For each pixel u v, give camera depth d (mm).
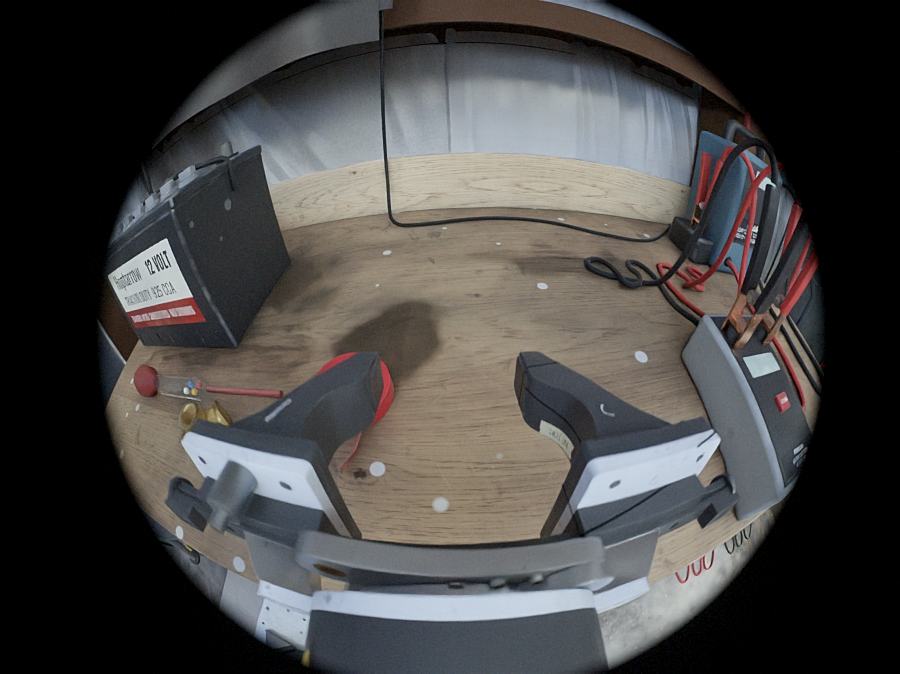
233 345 265
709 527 126
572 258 369
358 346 269
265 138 502
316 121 505
